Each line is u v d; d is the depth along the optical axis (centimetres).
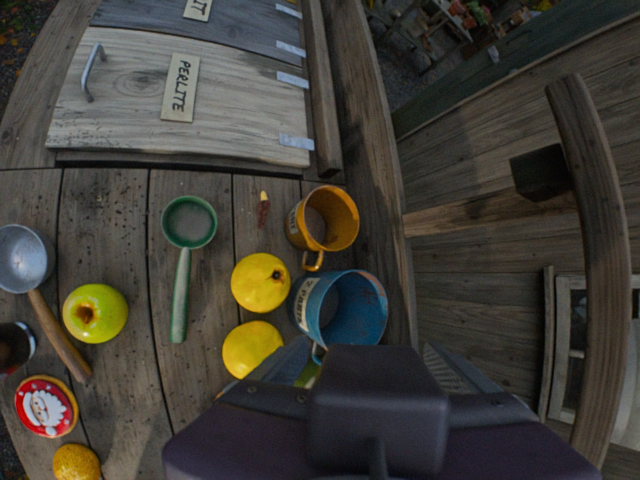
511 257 74.1
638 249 36.3
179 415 25.8
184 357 27.7
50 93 20.1
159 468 22.4
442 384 11.7
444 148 97.9
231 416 5.5
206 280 30.8
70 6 19.9
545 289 59.6
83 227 22.9
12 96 16.6
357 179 42.7
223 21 34.1
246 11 37.0
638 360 5.8
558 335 56.0
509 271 74.8
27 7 51.0
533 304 66.1
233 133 33.6
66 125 20.8
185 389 27.0
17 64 55.5
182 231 29.5
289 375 12.9
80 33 21.7
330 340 33.6
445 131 96.1
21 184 18.3
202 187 31.9
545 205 14.7
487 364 80.4
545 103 56.8
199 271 30.5
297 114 40.4
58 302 20.4
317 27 42.4
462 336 92.2
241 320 32.7
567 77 6.3
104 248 24.2
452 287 97.9
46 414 15.5
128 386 23.2
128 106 25.4
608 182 5.7
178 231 29.1
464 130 87.5
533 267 66.7
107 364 22.3
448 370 11.0
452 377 10.4
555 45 71.3
